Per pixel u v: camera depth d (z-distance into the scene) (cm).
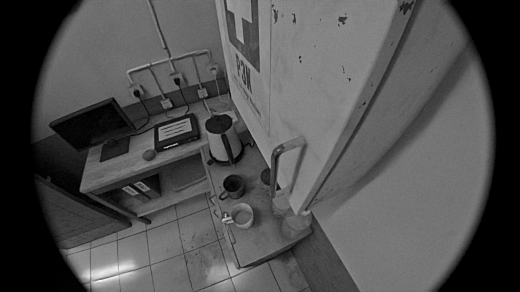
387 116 12.2
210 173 79.4
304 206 24.4
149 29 76.9
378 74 7.9
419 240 20.4
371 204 29.0
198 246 124.5
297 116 15.8
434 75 11.0
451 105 13.3
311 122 13.9
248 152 87.1
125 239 124.0
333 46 8.9
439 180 16.3
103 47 71.6
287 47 13.2
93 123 75.4
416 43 7.0
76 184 120.5
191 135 94.1
